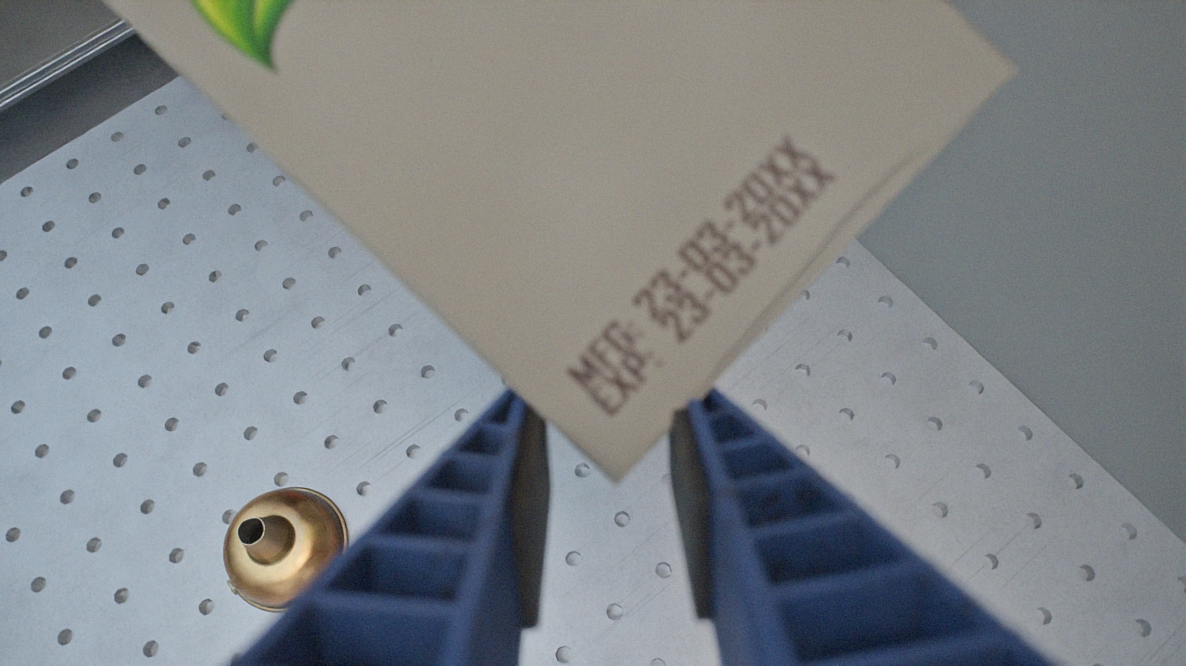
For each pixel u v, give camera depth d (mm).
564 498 721
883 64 107
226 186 860
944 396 739
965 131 603
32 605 708
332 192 108
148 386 779
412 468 738
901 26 107
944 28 107
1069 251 592
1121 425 658
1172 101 464
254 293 811
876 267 790
